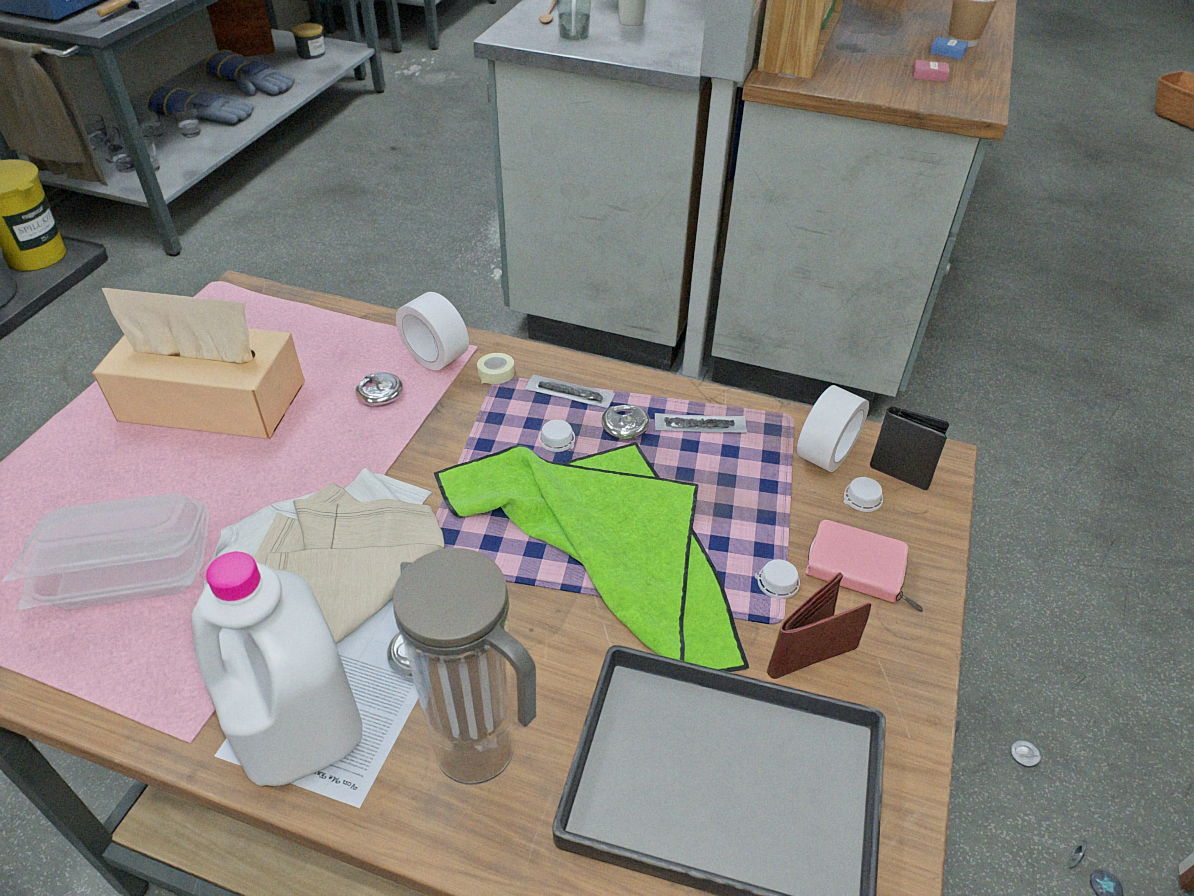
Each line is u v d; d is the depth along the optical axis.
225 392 1.215
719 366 2.662
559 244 2.560
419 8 4.889
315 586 1.066
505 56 2.218
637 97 2.195
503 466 1.235
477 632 0.734
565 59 2.171
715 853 0.868
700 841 0.876
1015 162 3.731
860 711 0.951
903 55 2.196
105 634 1.037
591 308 2.674
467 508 1.161
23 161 2.933
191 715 0.967
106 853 1.510
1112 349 2.849
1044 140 3.878
